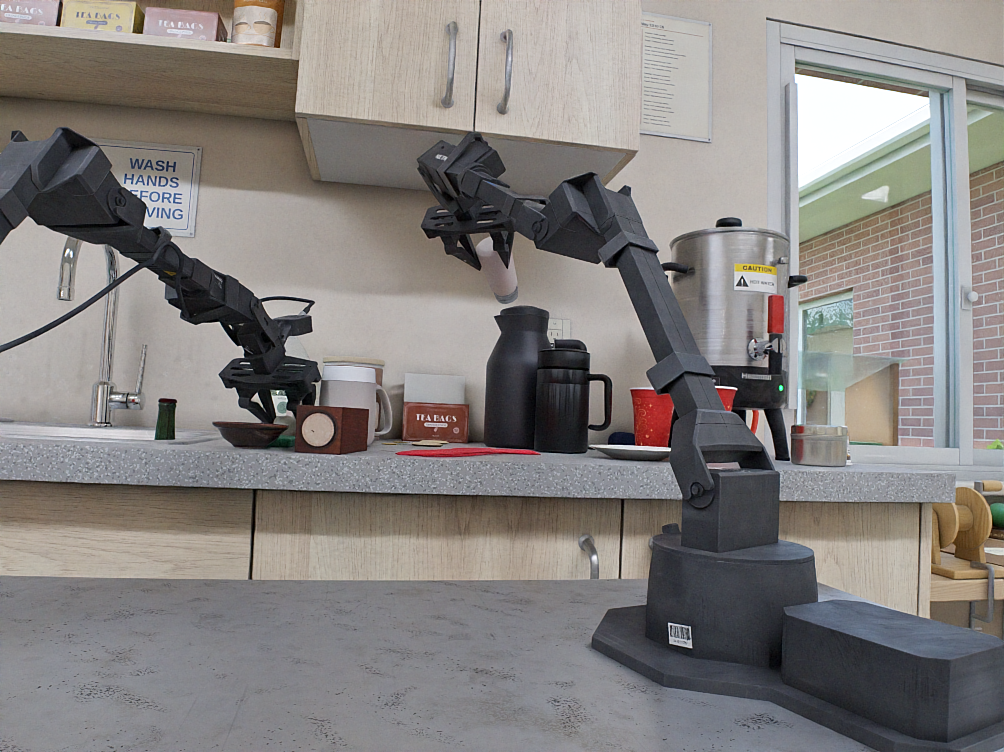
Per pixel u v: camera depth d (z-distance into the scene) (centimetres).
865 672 38.2
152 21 113.3
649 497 82.1
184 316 86.2
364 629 54.0
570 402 106.3
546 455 97.9
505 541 82.8
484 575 82.1
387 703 40.1
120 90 125.4
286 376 94.4
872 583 91.3
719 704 41.8
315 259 137.3
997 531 142.8
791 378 153.3
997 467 163.8
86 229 64.4
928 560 93.0
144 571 75.4
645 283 59.8
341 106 107.9
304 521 78.8
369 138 115.8
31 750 31.6
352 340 137.7
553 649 51.3
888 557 91.9
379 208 140.2
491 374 119.8
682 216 152.0
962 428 163.4
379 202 140.3
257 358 93.0
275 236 136.2
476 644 51.7
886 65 165.8
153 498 76.0
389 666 46.2
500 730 37.2
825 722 38.7
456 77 111.5
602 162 122.2
